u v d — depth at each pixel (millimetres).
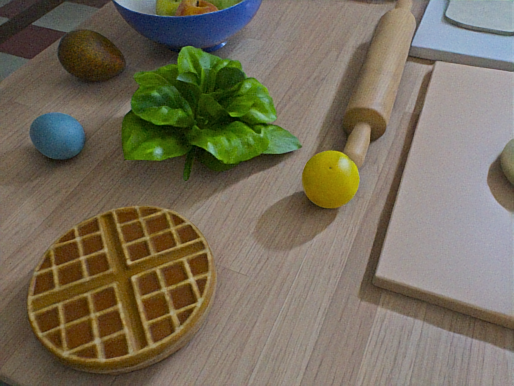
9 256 517
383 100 592
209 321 453
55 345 404
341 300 462
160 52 789
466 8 784
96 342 402
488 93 643
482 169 548
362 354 425
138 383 416
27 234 536
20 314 468
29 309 427
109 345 403
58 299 438
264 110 584
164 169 598
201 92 557
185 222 487
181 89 609
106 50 699
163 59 774
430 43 731
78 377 423
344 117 599
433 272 458
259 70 740
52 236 533
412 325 441
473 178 539
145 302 428
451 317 445
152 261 460
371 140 609
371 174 576
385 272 460
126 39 822
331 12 854
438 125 604
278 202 552
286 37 803
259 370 419
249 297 468
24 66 776
